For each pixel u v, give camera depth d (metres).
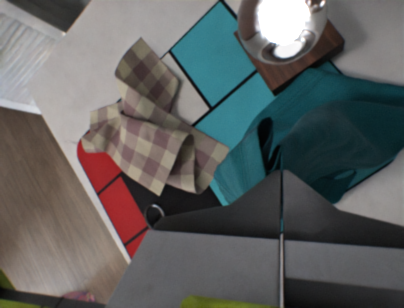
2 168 1.878
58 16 1.336
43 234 1.706
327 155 0.208
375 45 0.278
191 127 0.345
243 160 0.147
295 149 0.148
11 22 1.069
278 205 0.092
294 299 0.065
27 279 1.740
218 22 0.339
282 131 0.289
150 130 0.331
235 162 0.156
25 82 1.337
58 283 1.642
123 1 0.399
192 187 0.326
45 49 1.249
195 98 0.346
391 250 0.064
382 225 0.075
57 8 1.304
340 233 0.074
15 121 1.850
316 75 0.278
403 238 0.070
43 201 1.718
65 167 1.662
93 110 0.411
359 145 0.205
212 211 0.091
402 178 0.264
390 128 0.237
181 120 0.349
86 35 0.423
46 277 1.680
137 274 0.067
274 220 0.082
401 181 0.265
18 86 1.341
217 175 0.197
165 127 0.331
